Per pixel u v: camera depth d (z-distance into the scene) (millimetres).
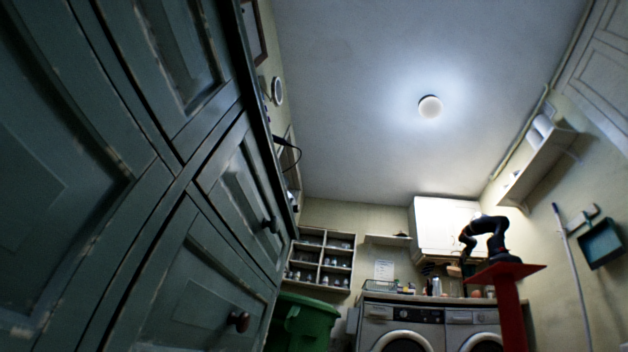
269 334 1051
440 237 2066
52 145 102
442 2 1101
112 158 147
